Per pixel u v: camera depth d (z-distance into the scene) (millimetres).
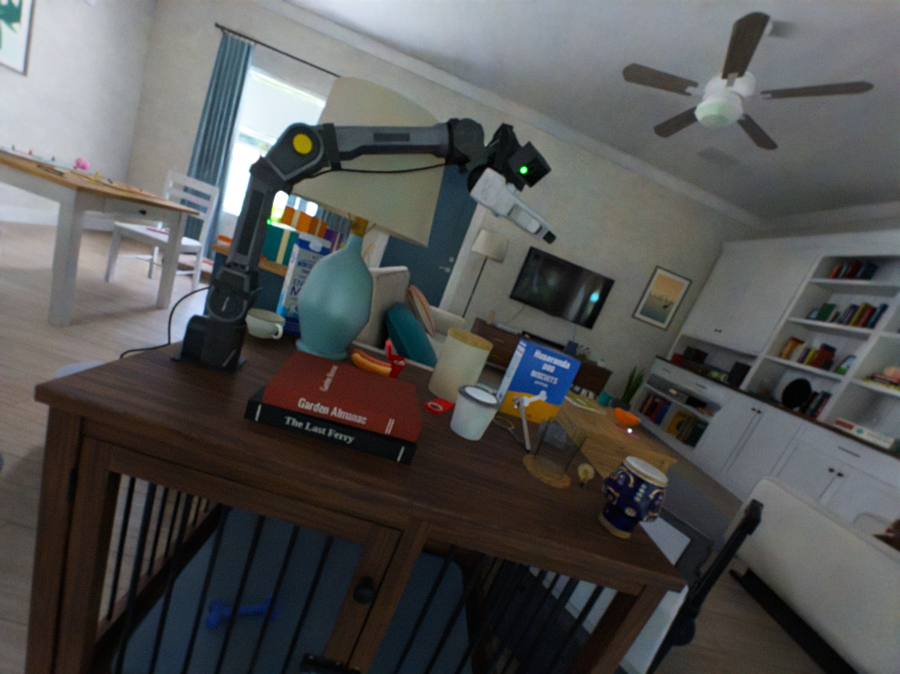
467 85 3901
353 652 545
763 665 1332
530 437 850
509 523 498
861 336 2927
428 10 3007
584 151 4169
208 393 529
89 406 420
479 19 2888
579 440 1937
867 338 2913
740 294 3998
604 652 559
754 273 3913
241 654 720
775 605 1652
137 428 429
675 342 4748
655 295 4605
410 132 575
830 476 2582
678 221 4400
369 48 3814
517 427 883
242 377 613
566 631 881
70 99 3222
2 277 2046
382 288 1340
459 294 4534
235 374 614
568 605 904
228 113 3868
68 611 511
